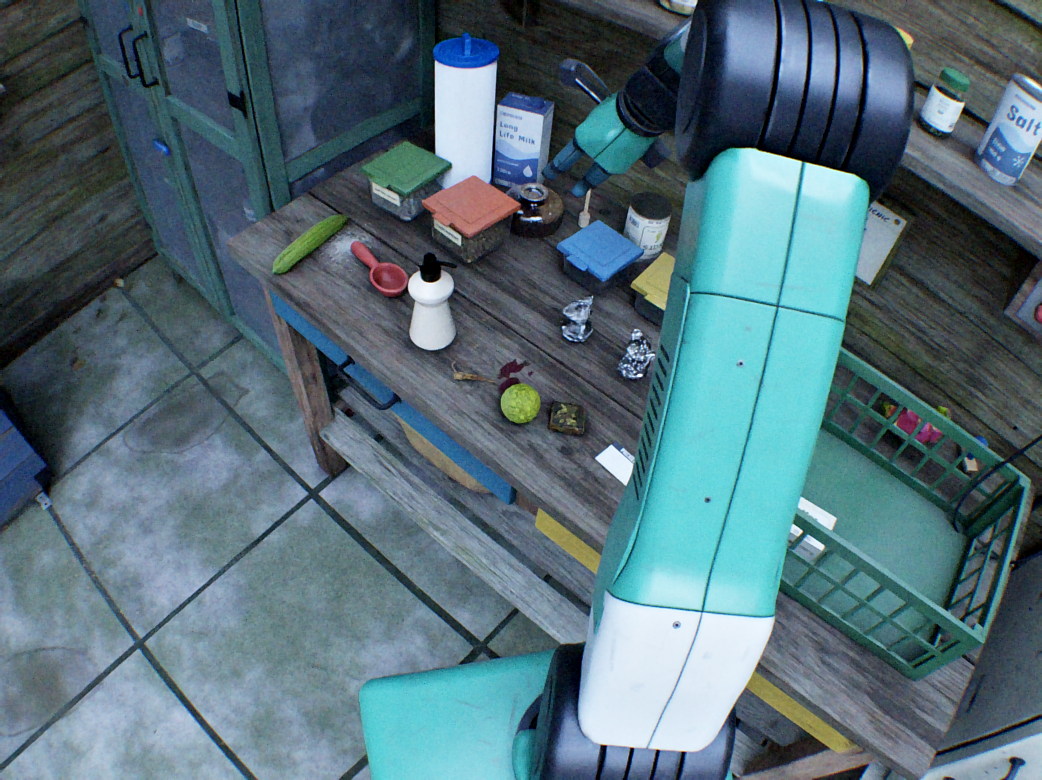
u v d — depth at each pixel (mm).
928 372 1106
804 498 977
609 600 332
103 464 1888
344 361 1207
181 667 1562
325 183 1355
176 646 1593
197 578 1712
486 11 1294
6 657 1489
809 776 1042
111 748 1401
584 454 1011
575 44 1212
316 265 1211
